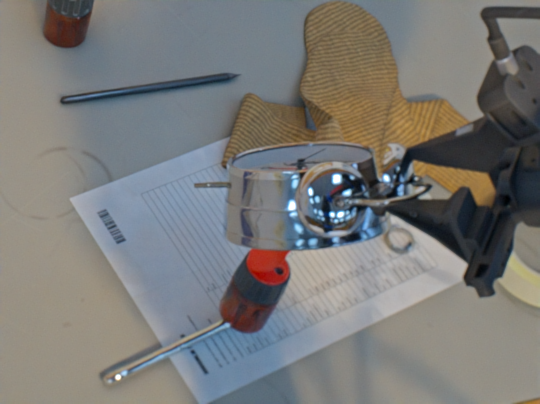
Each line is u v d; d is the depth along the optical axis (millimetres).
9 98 1259
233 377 1113
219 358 1122
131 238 1183
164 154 1247
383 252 1215
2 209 1181
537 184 896
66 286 1143
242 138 1250
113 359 1106
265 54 1344
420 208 940
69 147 1235
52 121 1250
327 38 1361
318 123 1268
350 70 1338
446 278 1208
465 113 1337
